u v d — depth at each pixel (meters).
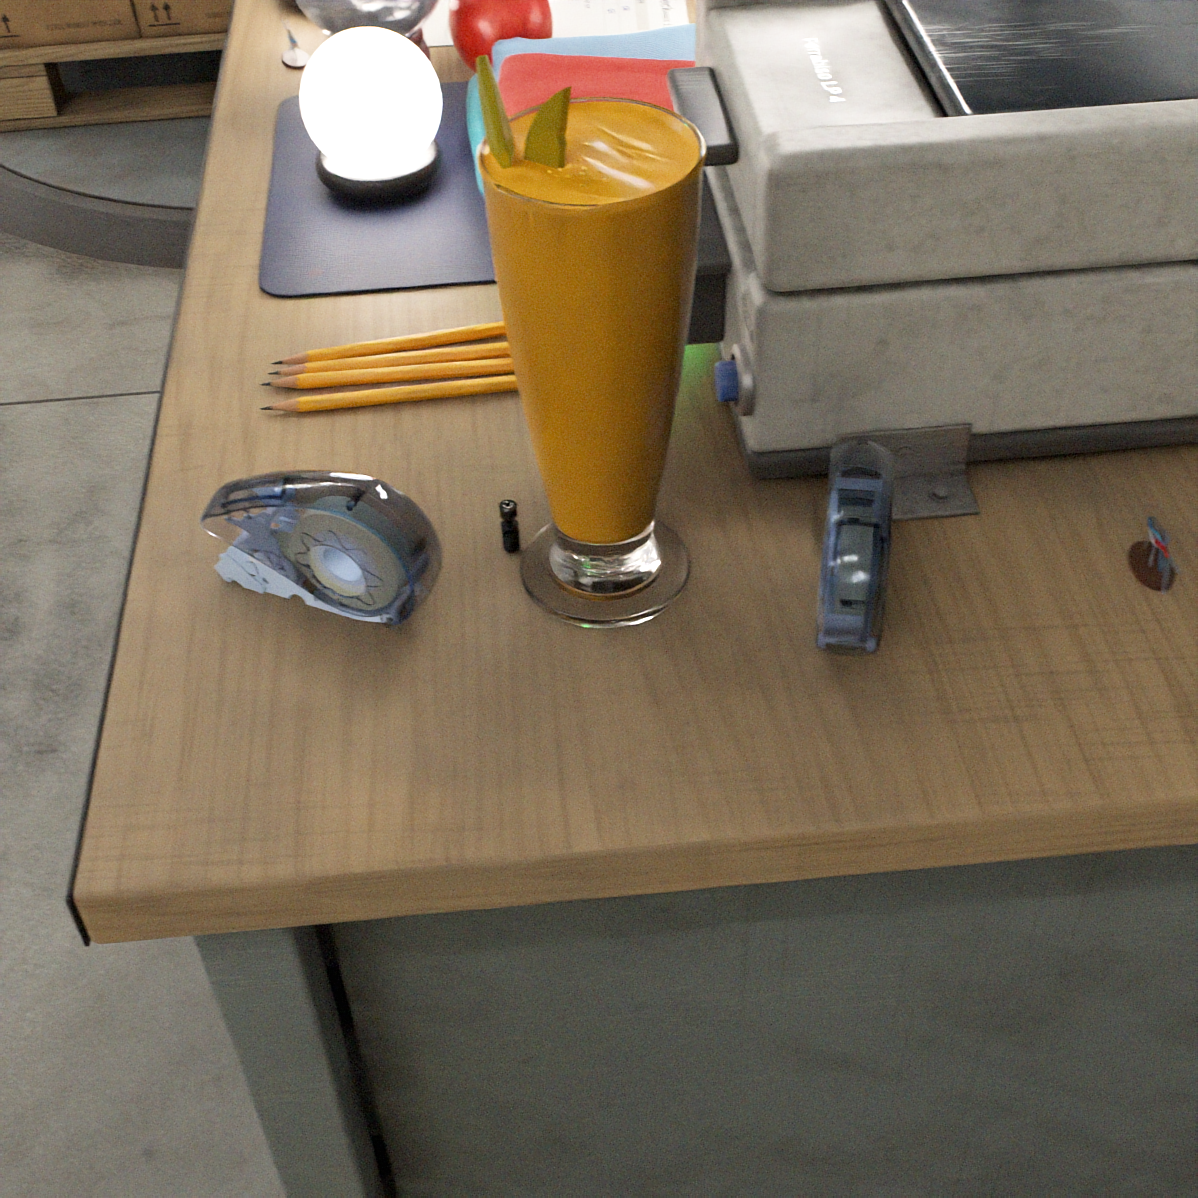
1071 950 0.755
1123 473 0.716
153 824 0.589
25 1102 1.521
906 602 0.660
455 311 0.833
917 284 0.654
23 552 2.111
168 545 0.704
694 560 0.684
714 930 0.718
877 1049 0.804
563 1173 0.867
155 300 2.553
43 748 1.854
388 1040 0.759
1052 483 0.713
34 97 2.799
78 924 0.576
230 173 0.951
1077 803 0.581
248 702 0.632
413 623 0.662
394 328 0.823
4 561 2.099
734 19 0.731
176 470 0.743
